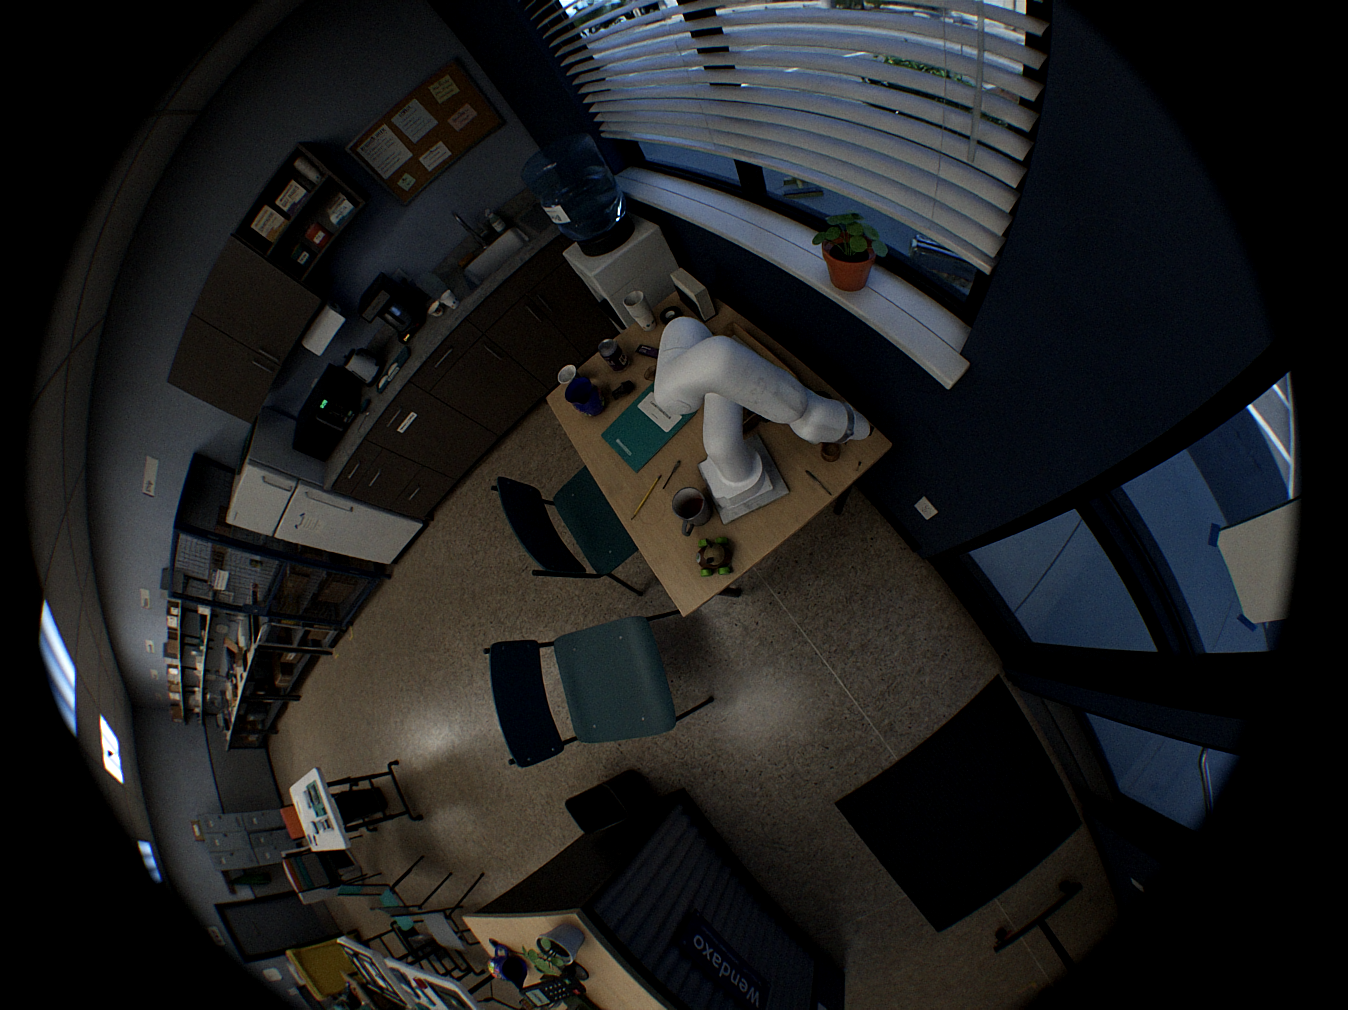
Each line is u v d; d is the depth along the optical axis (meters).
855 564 1.431
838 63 0.275
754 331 1.084
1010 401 0.470
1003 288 0.345
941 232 0.401
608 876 0.713
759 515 0.914
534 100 0.986
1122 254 0.137
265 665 2.846
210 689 2.238
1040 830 0.609
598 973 0.417
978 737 0.967
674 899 0.758
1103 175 0.099
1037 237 0.238
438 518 2.444
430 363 1.619
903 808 0.983
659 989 0.387
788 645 1.431
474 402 1.966
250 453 1.231
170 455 1.040
